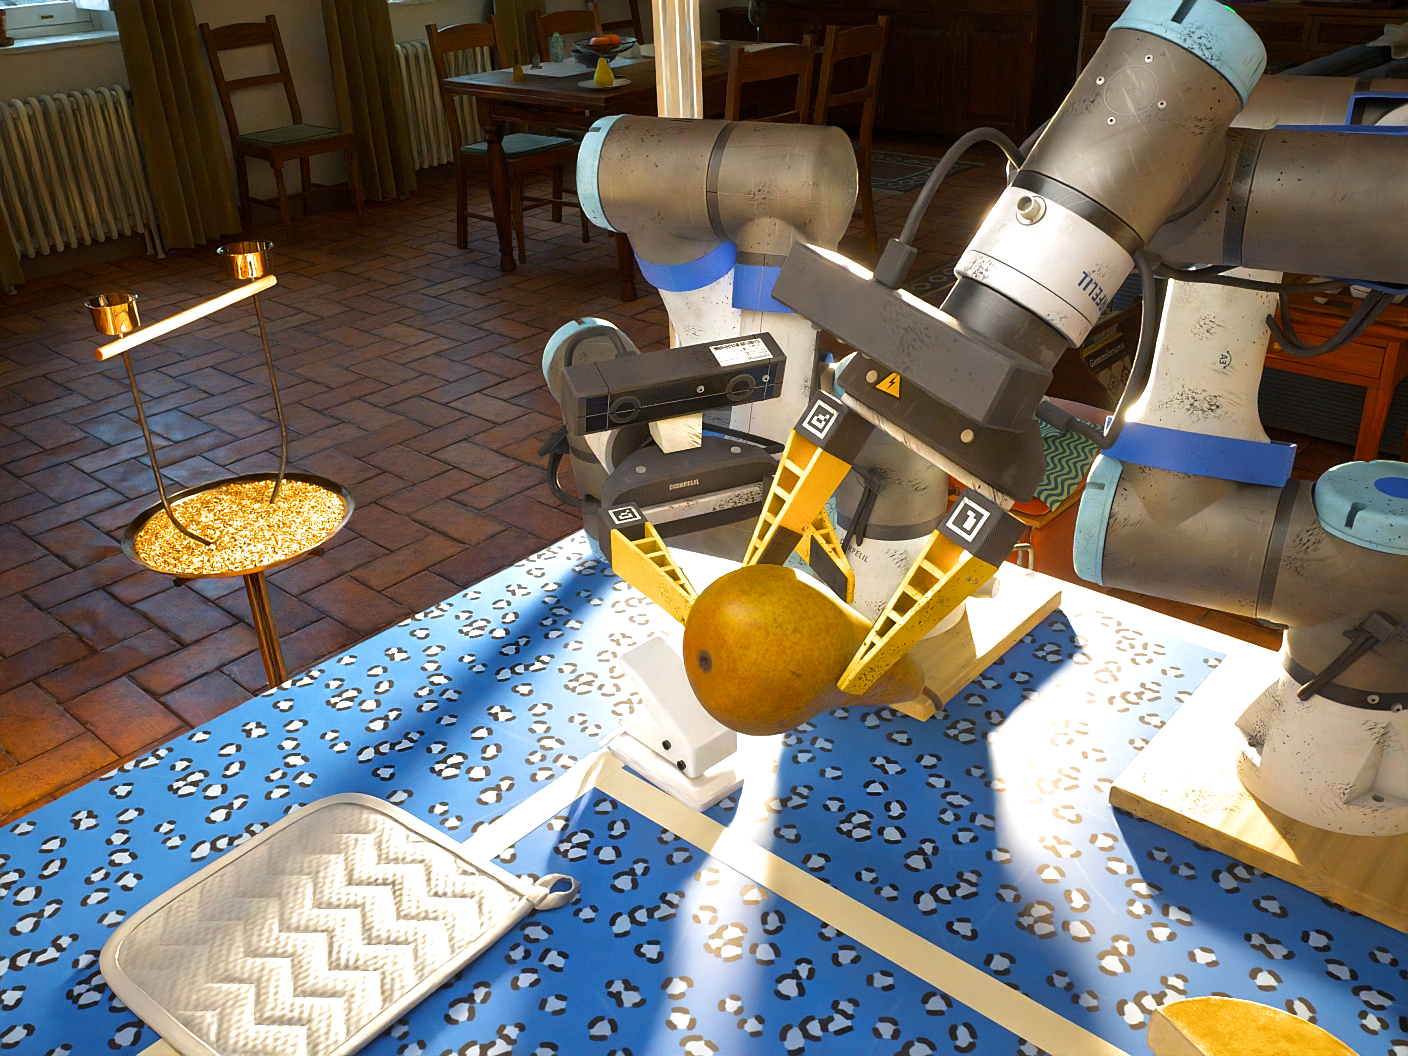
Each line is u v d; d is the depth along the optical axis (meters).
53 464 3.641
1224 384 0.762
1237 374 0.761
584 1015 0.693
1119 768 0.860
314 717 0.952
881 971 0.712
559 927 0.751
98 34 5.409
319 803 0.854
